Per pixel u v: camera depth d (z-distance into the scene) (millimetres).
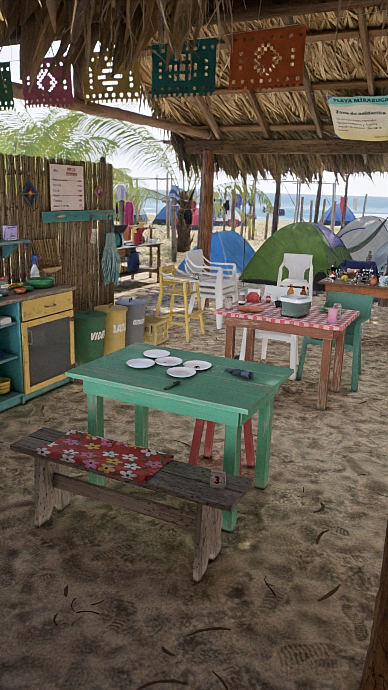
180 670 2131
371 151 7130
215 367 3314
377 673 1903
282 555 2823
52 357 4873
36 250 5129
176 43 1425
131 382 3013
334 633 2333
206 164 8127
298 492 3424
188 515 2693
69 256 5620
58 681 2068
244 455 3881
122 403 4745
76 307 5832
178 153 8645
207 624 2359
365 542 2956
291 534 3000
